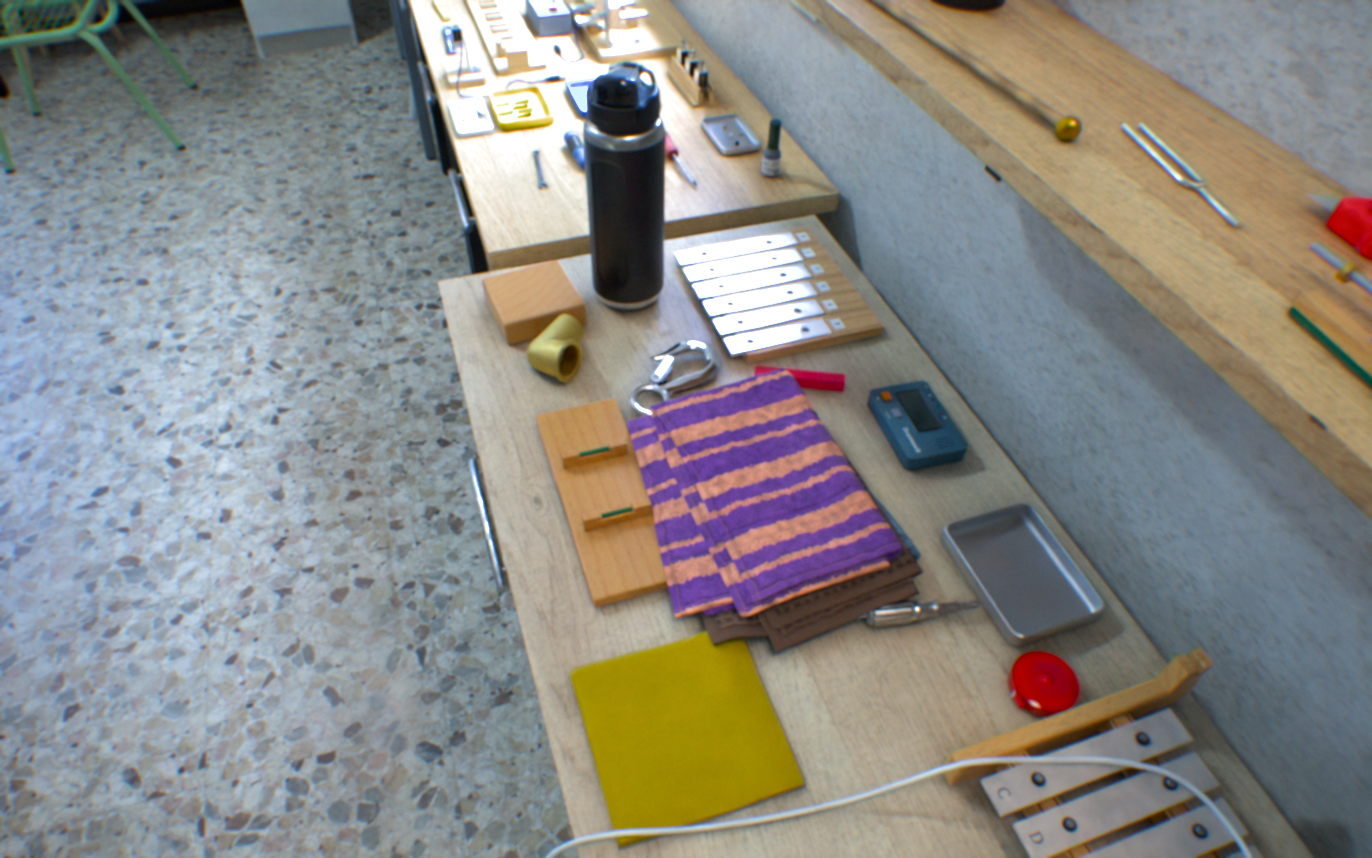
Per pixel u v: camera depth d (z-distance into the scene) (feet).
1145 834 1.766
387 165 8.933
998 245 2.831
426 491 5.926
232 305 7.313
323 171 8.851
